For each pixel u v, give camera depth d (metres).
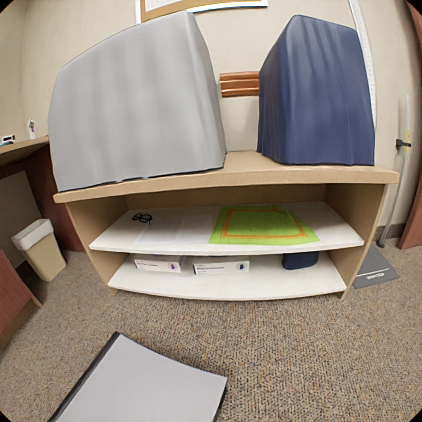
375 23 0.271
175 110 0.316
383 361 0.254
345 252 0.552
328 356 0.365
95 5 0.390
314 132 0.323
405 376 0.158
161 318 0.614
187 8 0.431
